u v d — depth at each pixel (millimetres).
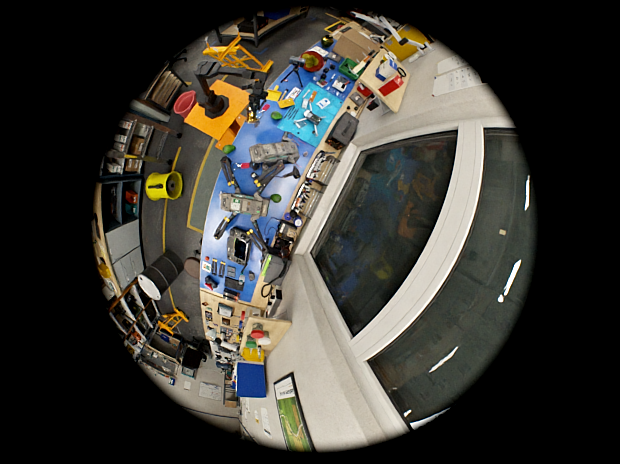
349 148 861
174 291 1508
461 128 186
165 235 1234
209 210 798
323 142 880
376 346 264
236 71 250
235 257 921
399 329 241
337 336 408
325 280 684
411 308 245
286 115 728
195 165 1152
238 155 744
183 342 1949
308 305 554
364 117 765
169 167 994
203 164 1189
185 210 1278
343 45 425
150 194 760
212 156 1199
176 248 1359
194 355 1463
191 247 1451
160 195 842
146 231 1055
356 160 847
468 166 183
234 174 781
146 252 1119
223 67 210
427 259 261
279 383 409
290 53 845
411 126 394
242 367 560
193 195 1266
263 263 920
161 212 1121
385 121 499
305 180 901
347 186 928
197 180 1227
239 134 690
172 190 969
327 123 827
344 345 358
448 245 218
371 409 120
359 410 121
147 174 838
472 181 174
